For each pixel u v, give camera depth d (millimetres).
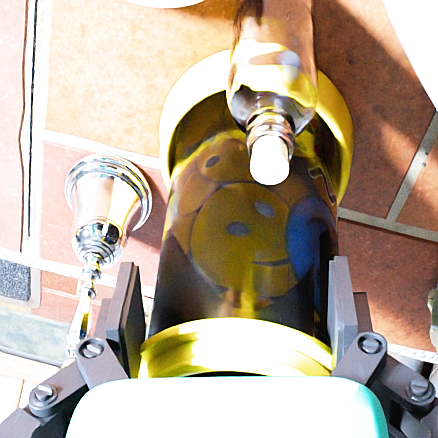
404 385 235
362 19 351
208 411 211
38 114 411
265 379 223
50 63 384
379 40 357
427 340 512
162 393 220
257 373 270
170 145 389
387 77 371
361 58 365
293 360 275
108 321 257
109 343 256
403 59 363
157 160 424
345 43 361
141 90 391
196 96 365
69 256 485
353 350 242
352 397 214
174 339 281
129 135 412
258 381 223
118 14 361
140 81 387
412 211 431
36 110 409
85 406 218
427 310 490
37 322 1627
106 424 210
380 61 365
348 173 390
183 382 224
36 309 1604
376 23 351
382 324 504
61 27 368
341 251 459
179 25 363
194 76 372
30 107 408
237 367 269
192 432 204
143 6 357
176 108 375
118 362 244
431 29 162
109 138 415
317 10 350
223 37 365
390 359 245
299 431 202
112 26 366
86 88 393
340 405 211
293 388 219
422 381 233
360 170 414
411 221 437
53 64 384
